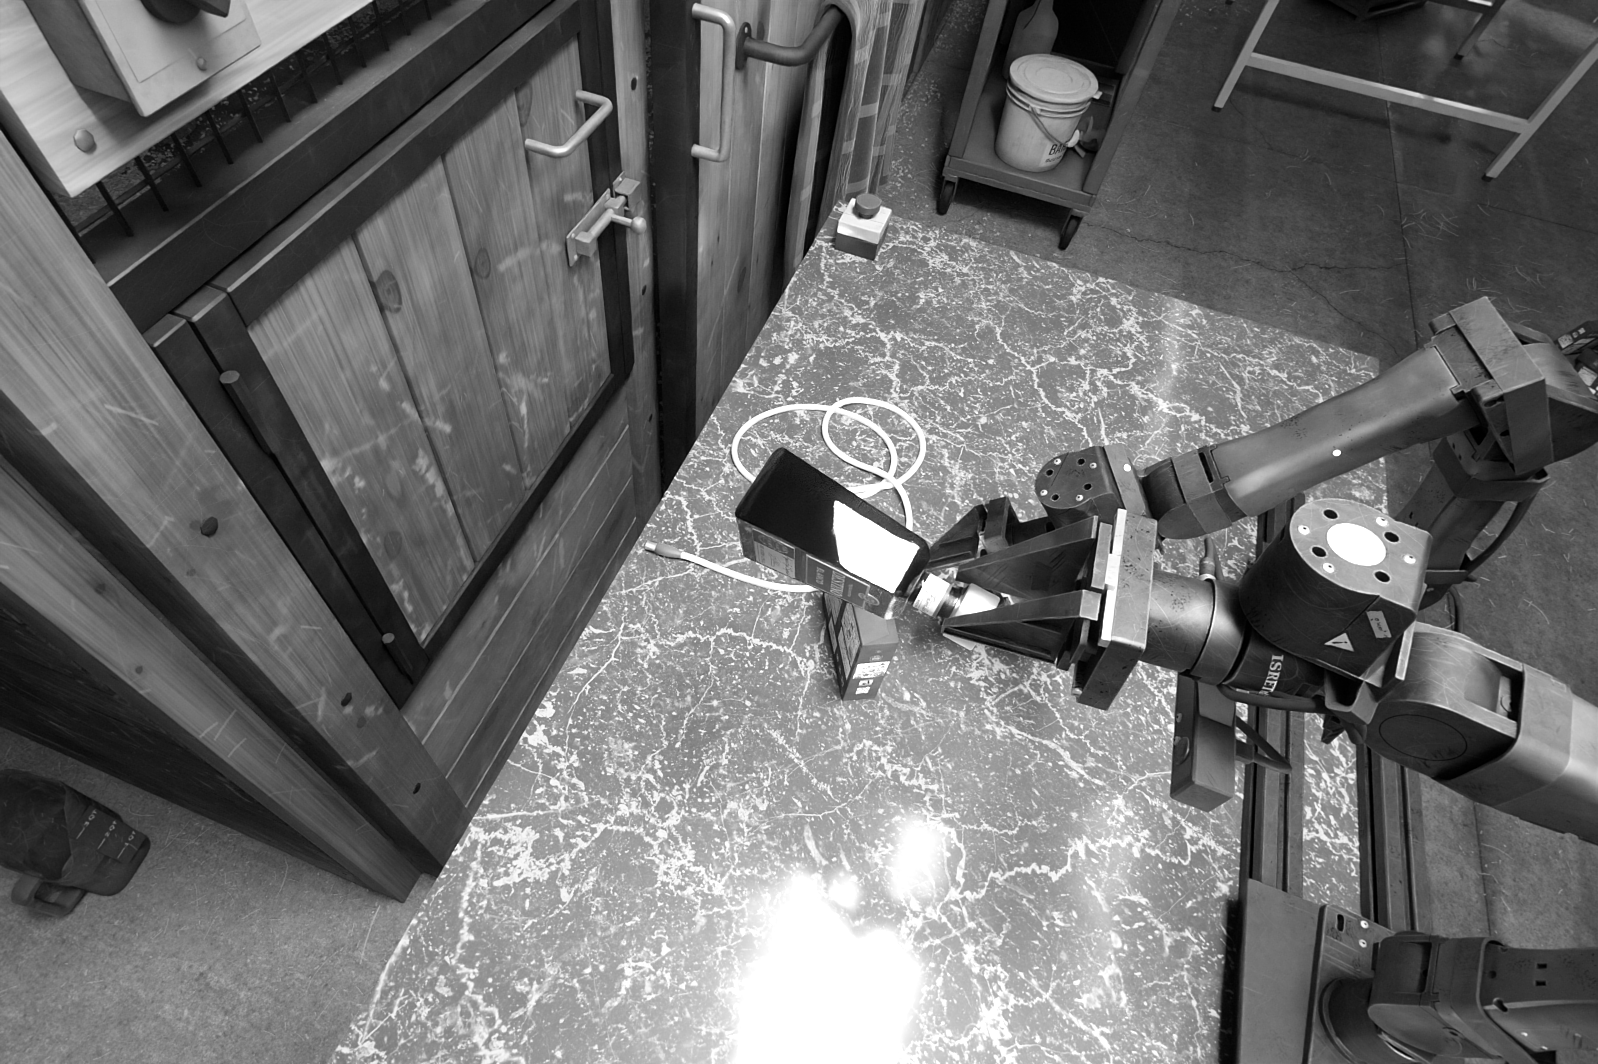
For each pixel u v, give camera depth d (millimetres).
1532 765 415
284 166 641
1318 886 846
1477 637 1985
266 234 652
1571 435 633
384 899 1484
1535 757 414
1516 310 2725
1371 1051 686
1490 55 3805
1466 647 450
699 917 785
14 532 607
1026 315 1313
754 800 850
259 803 1089
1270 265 2763
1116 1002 771
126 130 513
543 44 881
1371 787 893
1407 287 2753
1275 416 1228
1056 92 2440
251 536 718
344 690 932
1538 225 3028
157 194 578
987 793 873
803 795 857
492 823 818
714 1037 731
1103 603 483
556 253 1066
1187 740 536
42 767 1566
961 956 783
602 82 1025
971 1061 736
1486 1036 581
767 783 861
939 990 765
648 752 870
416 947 752
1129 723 931
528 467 1194
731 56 1055
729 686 919
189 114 548
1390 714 451
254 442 686
